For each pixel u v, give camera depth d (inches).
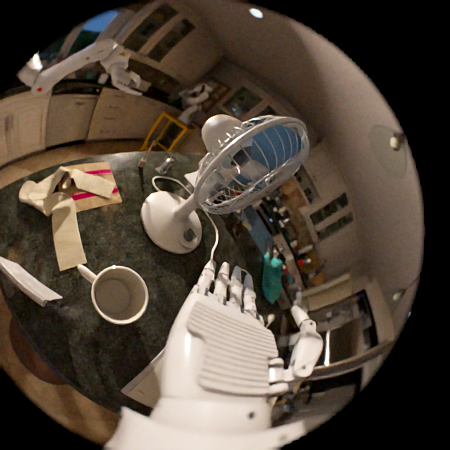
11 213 3.86
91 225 9.46
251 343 2.29
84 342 4.99
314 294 62.54
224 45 23.41
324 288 55.04
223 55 34.27
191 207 13.03
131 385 4.67
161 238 12.86
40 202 6.20
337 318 44.27
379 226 18.35
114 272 7.02
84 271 5.38
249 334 2.60
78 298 6.43
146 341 7.87
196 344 2.03
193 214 17.44
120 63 6.10
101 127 46.48
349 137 18.28
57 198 7.73
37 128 16.86
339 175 42.63
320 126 34.87
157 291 10.80
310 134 49.29
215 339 2.19
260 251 29.28
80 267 5.41
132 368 5.83
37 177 6.42
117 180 13.16
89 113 33.47
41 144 24.48
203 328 2.40
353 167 27.30
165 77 50.76
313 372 23.71
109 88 27.75
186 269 13.91
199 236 16.58
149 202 13.91
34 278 4.32
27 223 5.13
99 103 32.42
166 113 55.41
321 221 60.31
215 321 2.73
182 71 43.18
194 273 14.32
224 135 7.66
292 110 47.29
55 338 3.61
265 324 18.28
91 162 11.58
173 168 21.49
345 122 14.76
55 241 6.71
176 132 100.64
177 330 2.48
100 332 6.21
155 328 8.93
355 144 16.97
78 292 6.63
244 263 21.99
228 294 16.06
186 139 78.58
